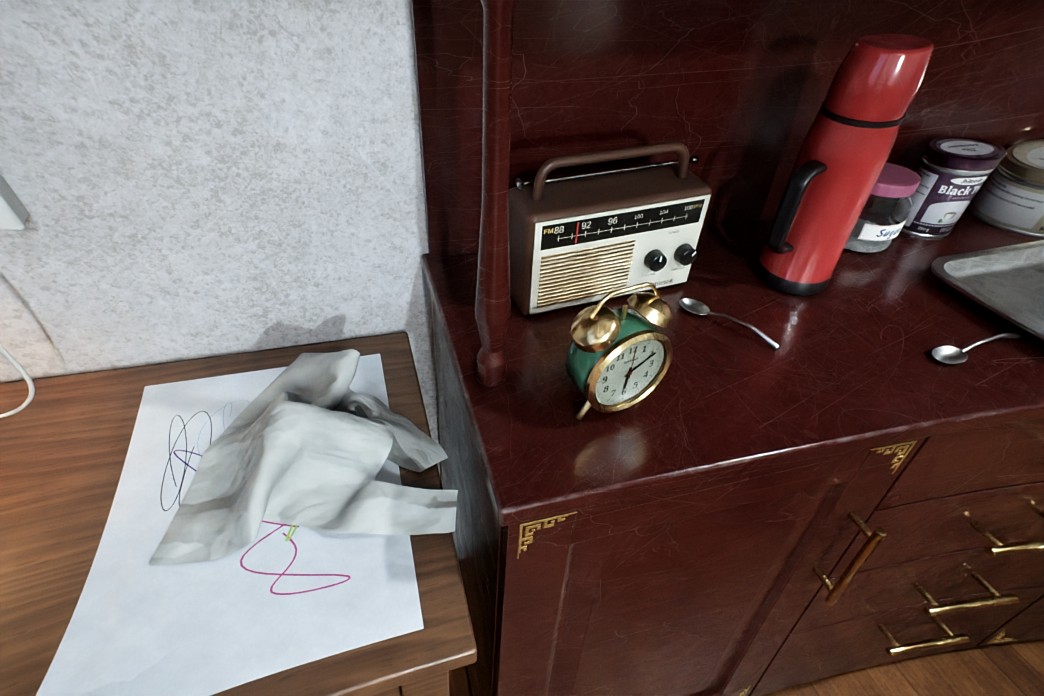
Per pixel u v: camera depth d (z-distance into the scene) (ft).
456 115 2.477
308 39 2.254
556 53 2.442
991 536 2.939
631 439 2.066
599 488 1.907
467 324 2.486
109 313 2.698
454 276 2.743
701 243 3.095
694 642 3.069
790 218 2.498
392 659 1.936
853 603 3.323
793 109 2.933
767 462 2.080
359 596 2.078
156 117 2.284
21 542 2.204
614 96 2.623
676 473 1.974
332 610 2.039
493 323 2.016
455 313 2.537
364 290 2.970
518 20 2.327
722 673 3.558
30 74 2.152
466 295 2.639
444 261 2.831
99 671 1.911
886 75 2.222
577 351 1.967
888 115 2.296
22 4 2.059
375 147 2.554
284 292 2.857
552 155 2.708
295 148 2.471
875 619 3.576
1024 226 3.275
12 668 1.937
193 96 2.271
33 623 2.016
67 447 2.491
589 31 2.428
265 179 2.514
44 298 2.594
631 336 1.888
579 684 2.974
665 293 2.741
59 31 2.101
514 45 2.377
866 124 2.313
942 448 2.439
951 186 3.077
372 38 2.307
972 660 4.546
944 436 2.379
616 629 2.699
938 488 2.669
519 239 2.372
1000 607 3.897
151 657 1.930
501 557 2.140
